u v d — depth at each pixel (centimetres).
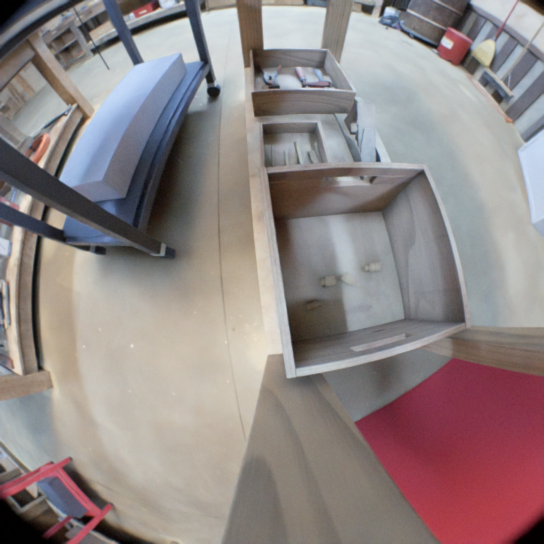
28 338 46.4
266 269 46.7
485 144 81.7
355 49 98.0
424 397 46.9
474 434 23.0
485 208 71.0
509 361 15.5
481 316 60.8
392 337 30.3
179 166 71.7
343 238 47.8
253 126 55.5
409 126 79.1
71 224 43.6
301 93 48.7
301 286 45.4
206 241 65.5
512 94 73.3
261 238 48.1
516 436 14.0
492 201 72.2
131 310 60.3
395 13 113.2
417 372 57.0
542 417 11.9
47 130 62.9
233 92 81.6
